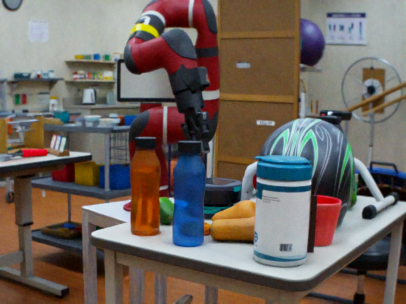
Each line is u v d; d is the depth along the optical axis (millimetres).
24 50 6562
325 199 1256
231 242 1227
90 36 7431
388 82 7213
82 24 7271
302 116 3471
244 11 3579
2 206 5255
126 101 2036
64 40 7063
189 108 1477
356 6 7263
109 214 2033
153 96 2032
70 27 7107
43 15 6700
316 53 6530
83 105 7061
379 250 2079
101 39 7611
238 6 3598
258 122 3670
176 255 1131
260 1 3496
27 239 3029
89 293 2209
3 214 4909
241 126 3752
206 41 1819
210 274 1135
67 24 7055
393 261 1732
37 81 6817
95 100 7220
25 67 6623
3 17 6208
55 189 3321
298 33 3377
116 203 2234
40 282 2992
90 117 3436
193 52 1476
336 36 7535
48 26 6801
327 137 1289
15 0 6280
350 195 1340
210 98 1909
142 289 1959
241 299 2966
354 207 1634
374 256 2058
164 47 1469
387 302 1764
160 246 1187
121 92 2029
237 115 3756
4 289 3028
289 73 3474
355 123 7619
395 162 7360
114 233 1289
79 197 5750
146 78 2018
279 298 1042
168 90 2027
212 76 1878
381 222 1440
